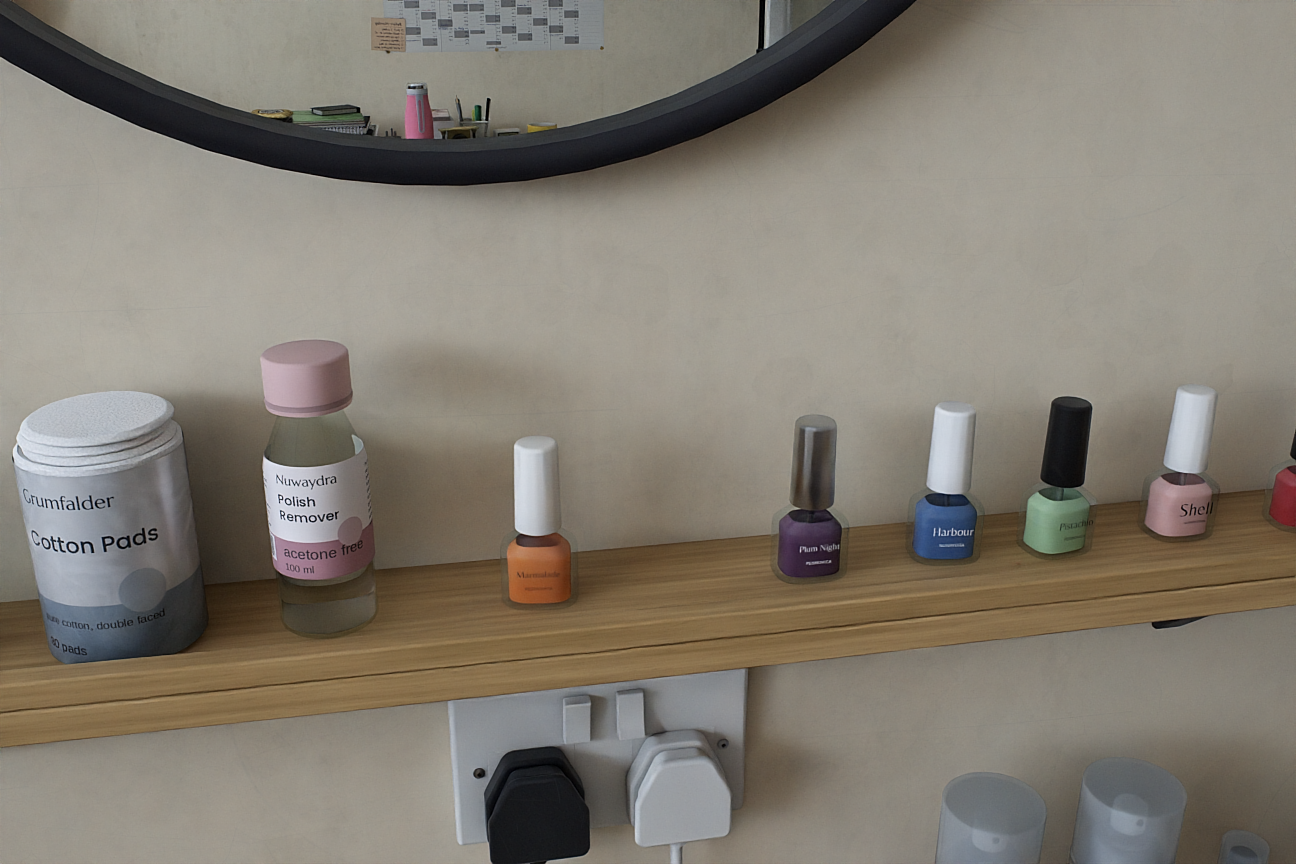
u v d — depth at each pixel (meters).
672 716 0.630
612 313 0.559
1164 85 0.574
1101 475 0.643
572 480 0.584
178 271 0.515
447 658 0.499
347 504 0.503
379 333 0.541
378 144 0.495
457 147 0.502
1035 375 0.614
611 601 0.551
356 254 0.527
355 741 0.609
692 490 0.598
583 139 0.500
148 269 0.512
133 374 0.526
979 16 0.545
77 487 0.466
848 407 0.599
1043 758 0.702
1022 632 0.552
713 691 0.630
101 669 0.476
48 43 0.449
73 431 0.471
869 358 0.592
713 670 0.526
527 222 0.537
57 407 0.495
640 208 0.545
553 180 0.533
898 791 0.689
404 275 0.534
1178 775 0.728
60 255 0.503
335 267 0.527
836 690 0.656
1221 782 0.737
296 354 0.491
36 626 0.528
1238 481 0.662
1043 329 0.606
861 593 0.534
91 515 0.471
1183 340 0.624
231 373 0.534
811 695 0.654
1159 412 0.636
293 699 0.491
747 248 0.561
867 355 0.592
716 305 0.568
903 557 0.591
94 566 0.478
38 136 0.486
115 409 0.493
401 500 0.570
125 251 0.508
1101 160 0.581
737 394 0.585
